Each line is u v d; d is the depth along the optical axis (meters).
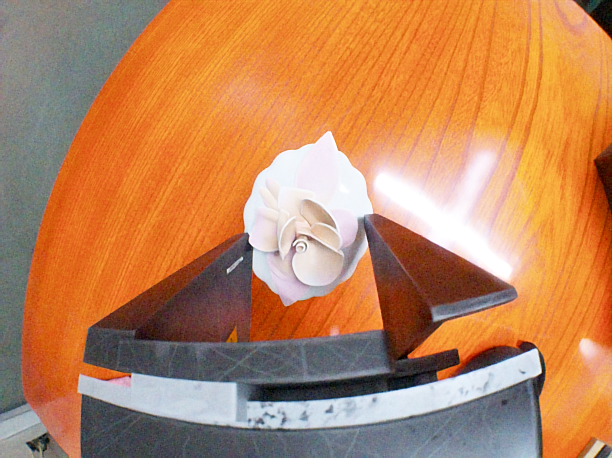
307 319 0.221
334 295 0.219
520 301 0.191
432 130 0.212
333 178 0.130
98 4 0.262
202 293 0.086
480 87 0.205
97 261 0.261
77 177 0.275
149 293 0.074
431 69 0.214
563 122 0.187
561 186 0.187
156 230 0.248
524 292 0.190
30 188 0.351
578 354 0.169
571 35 0.178
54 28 0.222
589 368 0.162
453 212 0.206
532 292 0.189
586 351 0.166
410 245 0.077
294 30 0.237
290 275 0.141
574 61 0.180
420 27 0.217
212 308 0.090
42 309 0.282
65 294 0.271
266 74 0.239
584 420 0.150
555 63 0.187
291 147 0.231
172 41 0.262
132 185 0.256
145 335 0.054
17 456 0.675
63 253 0.274
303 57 0.234
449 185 0.208
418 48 0.217
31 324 0.290
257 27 0.244
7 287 0.360
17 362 0.424
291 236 0.132
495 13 0.202
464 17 0.209
